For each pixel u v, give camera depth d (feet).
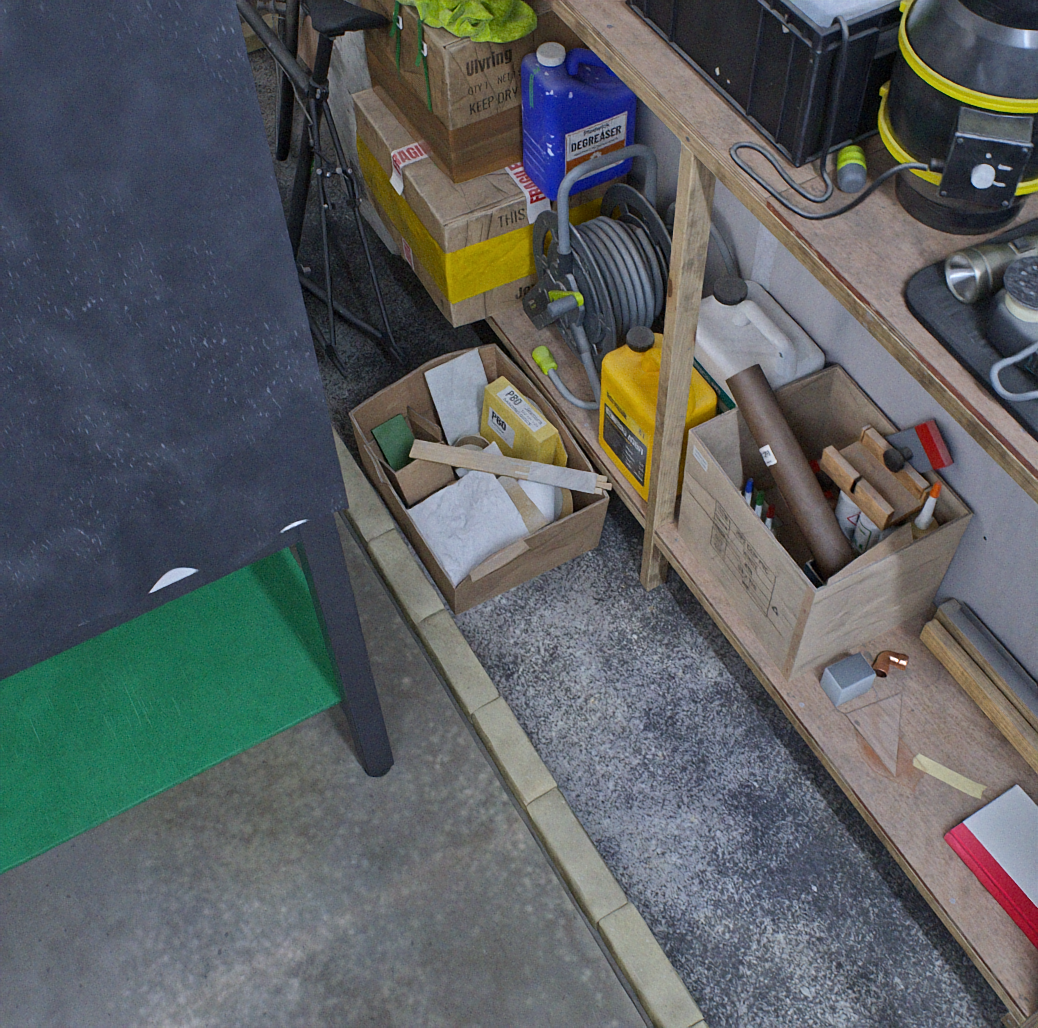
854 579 6.376
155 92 3.541
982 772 6.723
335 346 8.685
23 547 4.539
